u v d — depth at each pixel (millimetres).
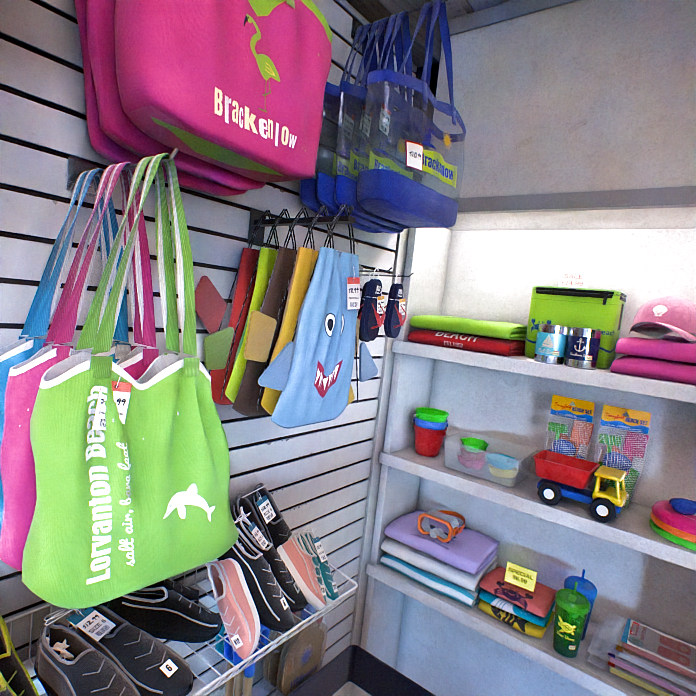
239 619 932
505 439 1805
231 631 935
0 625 804
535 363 1453
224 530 864
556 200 1389
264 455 1345
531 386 1745
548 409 1710
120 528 707
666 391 1251
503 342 1574
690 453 1460
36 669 801
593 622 1622
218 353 1048
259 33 811
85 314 913
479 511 1870
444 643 1966
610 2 1306
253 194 1185
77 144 861
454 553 1668
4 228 793
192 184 986
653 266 1513
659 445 1508
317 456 1533
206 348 1022
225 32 767
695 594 1455
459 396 1916
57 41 814
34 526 658
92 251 754
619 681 1359
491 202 1506
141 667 794
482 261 1853
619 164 1296
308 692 1426
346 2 1344
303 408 1005
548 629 1558
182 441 786
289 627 996
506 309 1798
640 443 1487
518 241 1769
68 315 738
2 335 812
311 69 920
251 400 1056
